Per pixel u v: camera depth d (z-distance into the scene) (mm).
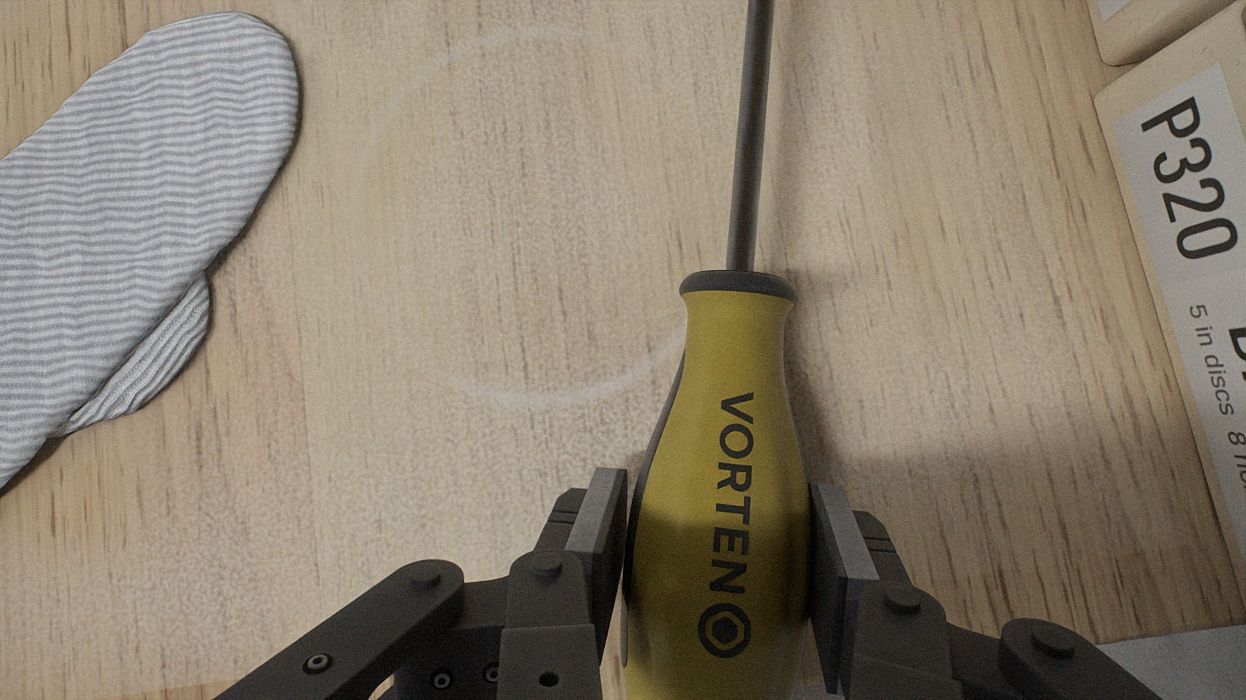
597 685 78
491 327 168
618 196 171
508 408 165
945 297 166
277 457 165
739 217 147
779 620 125
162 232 166
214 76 173
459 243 170
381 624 96
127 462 165
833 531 124
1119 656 422
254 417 166
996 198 169
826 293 167
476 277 169
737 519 125
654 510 132
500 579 115
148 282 164
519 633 87
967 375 164
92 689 159
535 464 163
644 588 130
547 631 88
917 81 173
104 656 160
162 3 180
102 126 172
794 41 175
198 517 163
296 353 168
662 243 169
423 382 166
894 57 174
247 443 165
